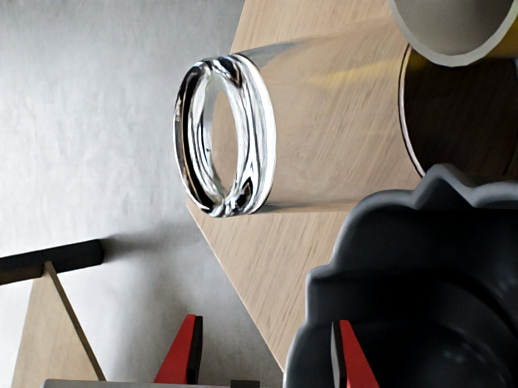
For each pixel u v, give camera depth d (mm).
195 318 291
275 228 685
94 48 2457
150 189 2303
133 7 2285
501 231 504
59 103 2645
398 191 447
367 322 523
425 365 556
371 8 589
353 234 479
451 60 416
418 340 550
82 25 2496
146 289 2364
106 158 2462
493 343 529
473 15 458
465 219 500
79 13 2503
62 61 2606
